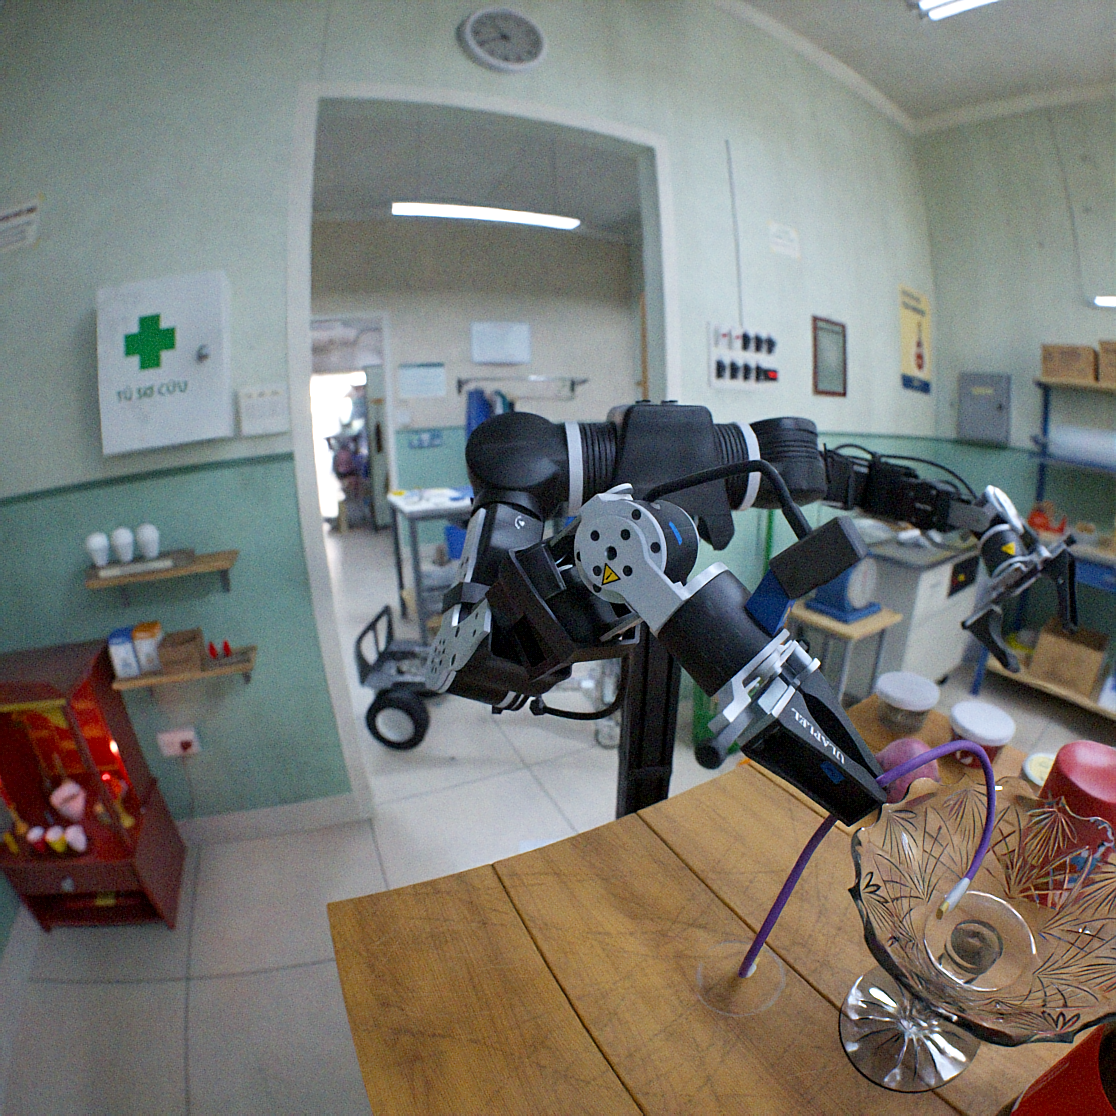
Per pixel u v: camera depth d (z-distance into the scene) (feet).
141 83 2.543
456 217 13.680
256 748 4.469
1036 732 5.144
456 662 1.295
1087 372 4.736
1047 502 6.063
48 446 3.124
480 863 4.543
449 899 1.222
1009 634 7.012
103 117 2.501
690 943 1.043
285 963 3.201
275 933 3.489
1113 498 5.146
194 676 3.690
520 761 6.184
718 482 1.704
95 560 3.234
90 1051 1.797
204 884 3.872
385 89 3.514
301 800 4.769
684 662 0.885
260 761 4.509
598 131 4.429
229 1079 2.050
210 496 3.870
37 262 2.664
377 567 14.937
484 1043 0.805
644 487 1.698
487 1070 0.739
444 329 14.537
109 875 2.923
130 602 3.718
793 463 1.707
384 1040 0.792
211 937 3.289
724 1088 0.652
